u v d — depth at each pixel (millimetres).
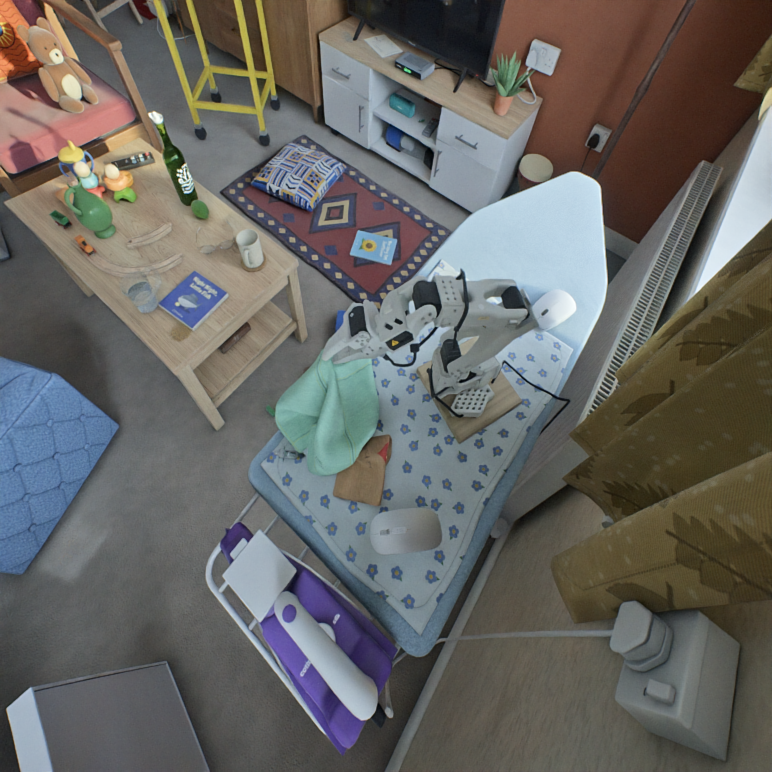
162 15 2004
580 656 538
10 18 1753
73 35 2967
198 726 1138
